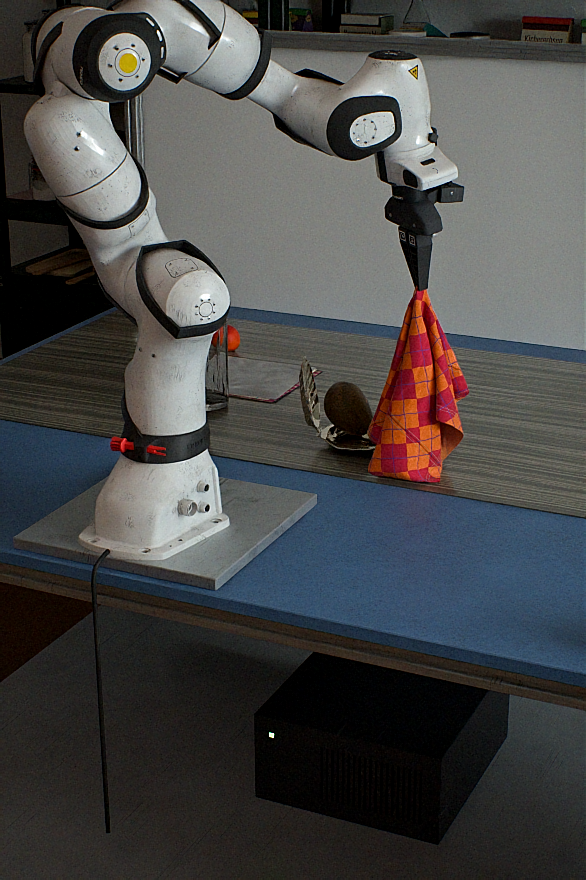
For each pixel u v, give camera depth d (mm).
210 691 3025
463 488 2292
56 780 2728
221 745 2837
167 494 2047
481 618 1899
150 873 2471
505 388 2733
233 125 3128
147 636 3245
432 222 2176
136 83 1829
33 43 1922
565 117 2827
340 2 3604
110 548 2036
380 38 2901
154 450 2053
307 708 2632
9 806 2651
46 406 2653
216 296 1953
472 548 2095
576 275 2916
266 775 2649
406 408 2294
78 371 2839
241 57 1944
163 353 2004
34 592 3964
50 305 3863
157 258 1993
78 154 1877
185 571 1990
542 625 1880
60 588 2085
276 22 3335
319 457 2416
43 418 2595
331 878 2457
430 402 2298
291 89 2139
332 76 3000
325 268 3142
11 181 4251
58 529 2119
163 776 2740
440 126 2938
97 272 2037
